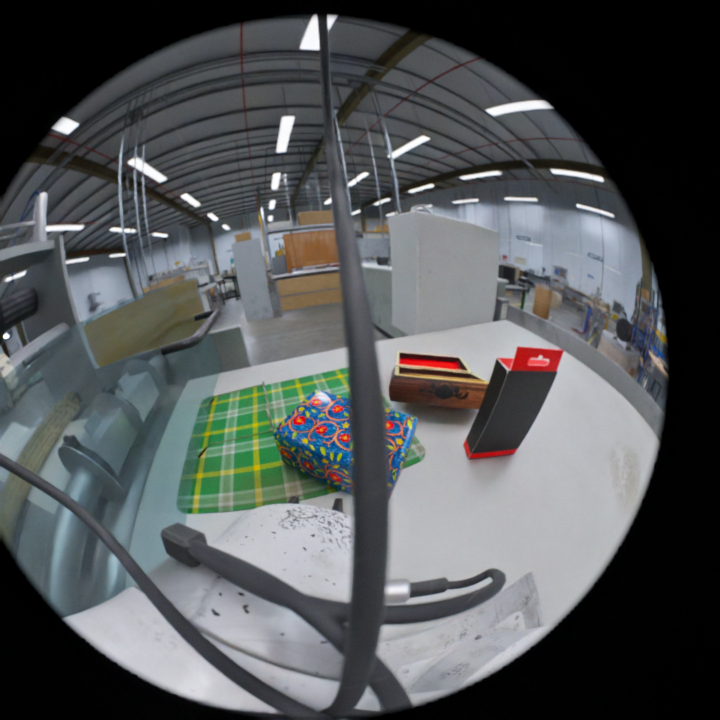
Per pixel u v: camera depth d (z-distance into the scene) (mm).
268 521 71
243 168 8112
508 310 629
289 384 444
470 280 545
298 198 16456
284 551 53
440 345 520
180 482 248
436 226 446
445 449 253
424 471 233
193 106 2094
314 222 3751
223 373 525
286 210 19634
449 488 202
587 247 2820
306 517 73
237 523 75
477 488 188
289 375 479
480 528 143
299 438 229
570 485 113
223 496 232
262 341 3441
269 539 59
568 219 3225
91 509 132
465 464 223
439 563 128
